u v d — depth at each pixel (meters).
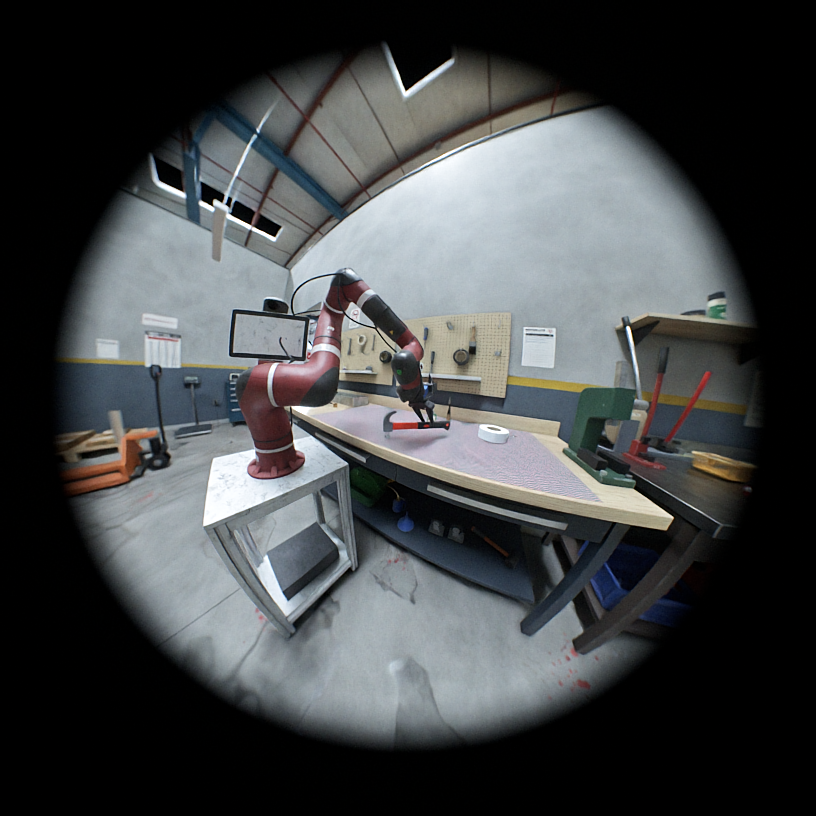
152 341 1.047
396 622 0.383
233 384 1.998
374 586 0.531
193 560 0.351
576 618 0.285
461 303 0.998
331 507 1.034
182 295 1.248
